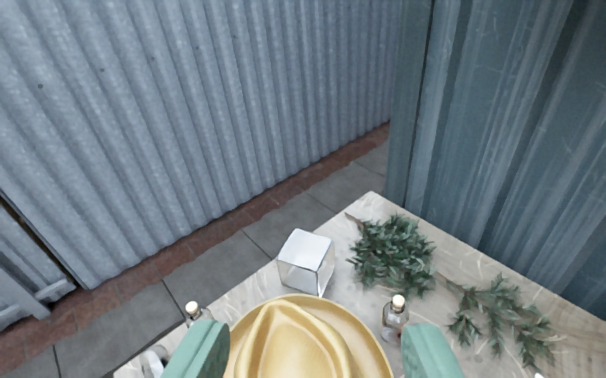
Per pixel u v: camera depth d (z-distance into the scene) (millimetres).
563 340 472
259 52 1687
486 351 467
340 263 615
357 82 2340
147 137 1467
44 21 1079
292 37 1774
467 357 463
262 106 1850
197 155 1686
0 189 1218
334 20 1924
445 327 501
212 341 91
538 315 505
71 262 1471
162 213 1694
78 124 1260
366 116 2598
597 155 577
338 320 518
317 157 2374
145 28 1288
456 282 546
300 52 1873
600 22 507
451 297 541
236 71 1631
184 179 1694
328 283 581
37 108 1153
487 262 592
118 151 1411
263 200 2090
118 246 1600
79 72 1192
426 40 714
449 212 925
